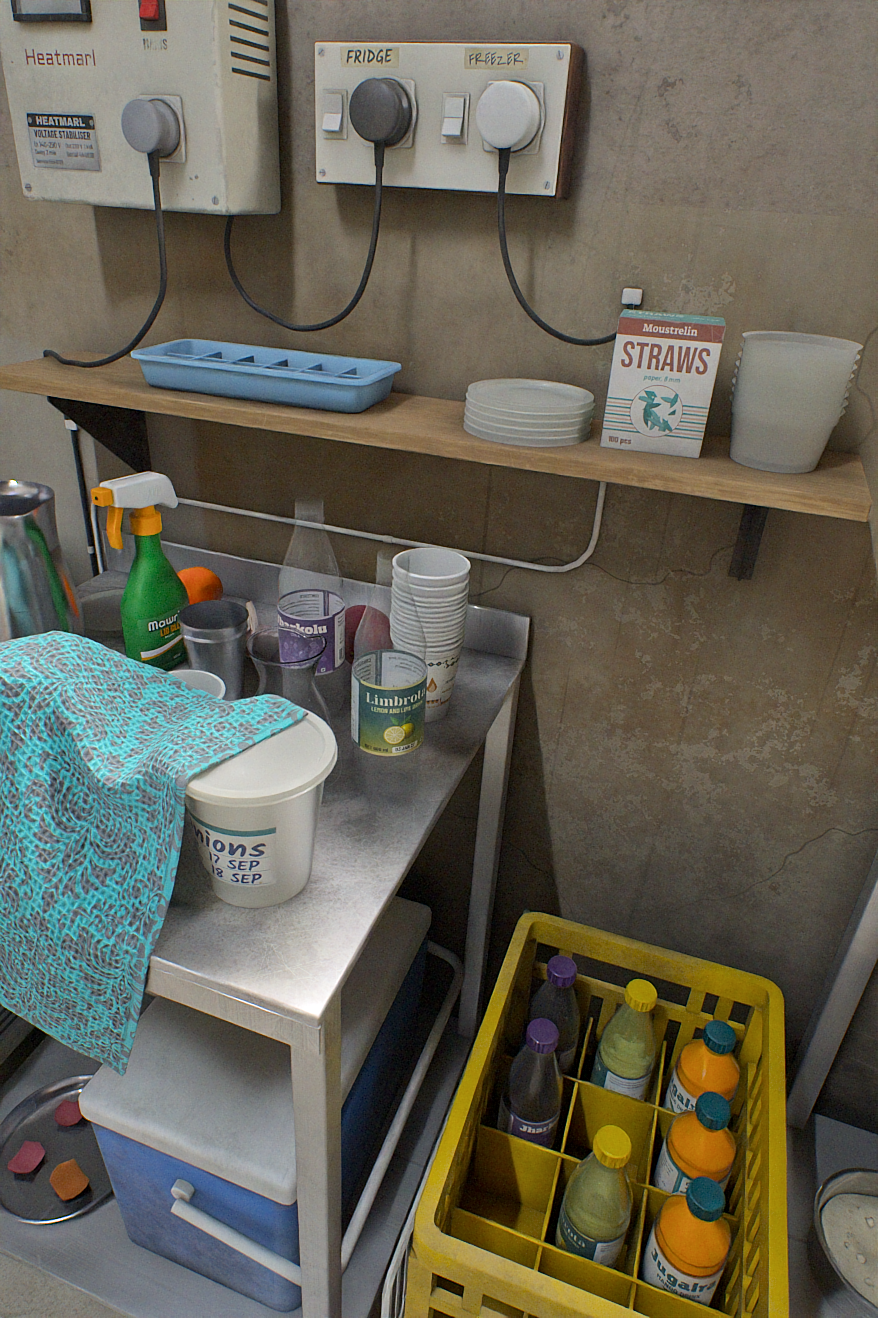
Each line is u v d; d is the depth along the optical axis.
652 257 0.819
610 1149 0.805
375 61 0.784
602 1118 1.014
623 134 0.783
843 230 0.757
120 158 0.842
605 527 0.954
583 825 1.148
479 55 0.753
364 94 0.765
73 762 0.666
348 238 0.912
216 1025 1.011
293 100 0.870
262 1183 0.865
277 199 0.905
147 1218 1.008
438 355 0.934
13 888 0.659
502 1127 0.978
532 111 0.744
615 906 1.191
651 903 1.167
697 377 0.746
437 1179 0.761
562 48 0.729
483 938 1.237
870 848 1.015
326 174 0.844
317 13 0.827
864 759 0.968
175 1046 0.984
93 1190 1.117
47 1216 1.086
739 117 0.747
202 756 0.627
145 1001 1.373
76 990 0.667
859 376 0.803
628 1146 0.808
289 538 1.110
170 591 0.952
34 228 1.039
